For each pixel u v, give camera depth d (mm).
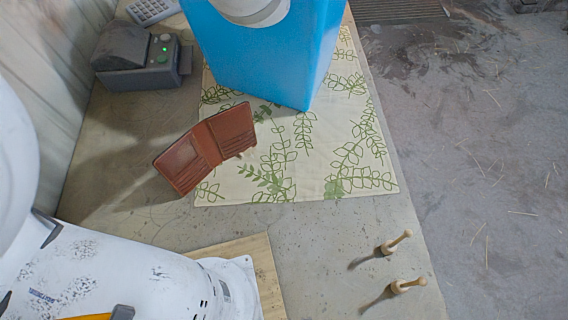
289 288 460
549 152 1452
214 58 573
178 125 611
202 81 670
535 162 1424
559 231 1259
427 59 1764
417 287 462
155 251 221
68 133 572
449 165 1413
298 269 474
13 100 69
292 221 513
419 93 1633
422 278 367
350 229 506
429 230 1258
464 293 1139
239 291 375
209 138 486
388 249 465
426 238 1242
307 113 626
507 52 1797
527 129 1519
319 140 593
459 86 1660
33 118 493
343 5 527
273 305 435
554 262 1198
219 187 542
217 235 500
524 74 1708
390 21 1927
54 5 567
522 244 1232
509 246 1228
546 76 1702
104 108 631
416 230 506
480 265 1190
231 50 531
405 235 397
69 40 601
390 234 503
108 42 581
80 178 550
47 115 524
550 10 1979
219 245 477
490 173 1393
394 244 447
